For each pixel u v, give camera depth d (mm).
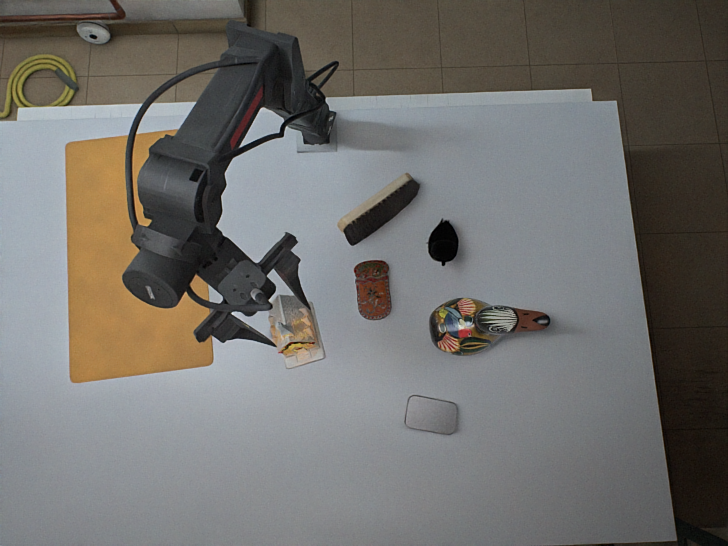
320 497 955
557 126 1092
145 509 951
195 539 942
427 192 1066
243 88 586
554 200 1062
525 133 1090
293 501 953
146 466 966
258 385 993
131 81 1953
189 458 968
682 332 1770
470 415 981
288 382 994
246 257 624
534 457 967
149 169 512
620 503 951
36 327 1015
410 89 1944
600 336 1009
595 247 1043
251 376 996
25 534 944
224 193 1066
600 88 1943
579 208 1058
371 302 1002
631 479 959
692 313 1782
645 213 1850
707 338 1765
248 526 946
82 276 1031
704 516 1659
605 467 963
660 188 1867
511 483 958
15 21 1777
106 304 1020
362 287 1008
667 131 1909
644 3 2010
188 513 950
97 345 1005
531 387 991
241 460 967
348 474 962
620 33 1986
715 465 1688
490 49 1974
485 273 1033
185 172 513
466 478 960
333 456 968
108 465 966
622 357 1001
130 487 959
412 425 958
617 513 948
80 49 1979
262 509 951
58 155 1083
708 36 1982
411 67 1961
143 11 1878
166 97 1940
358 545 939
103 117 1102
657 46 1975
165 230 543
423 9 2008
